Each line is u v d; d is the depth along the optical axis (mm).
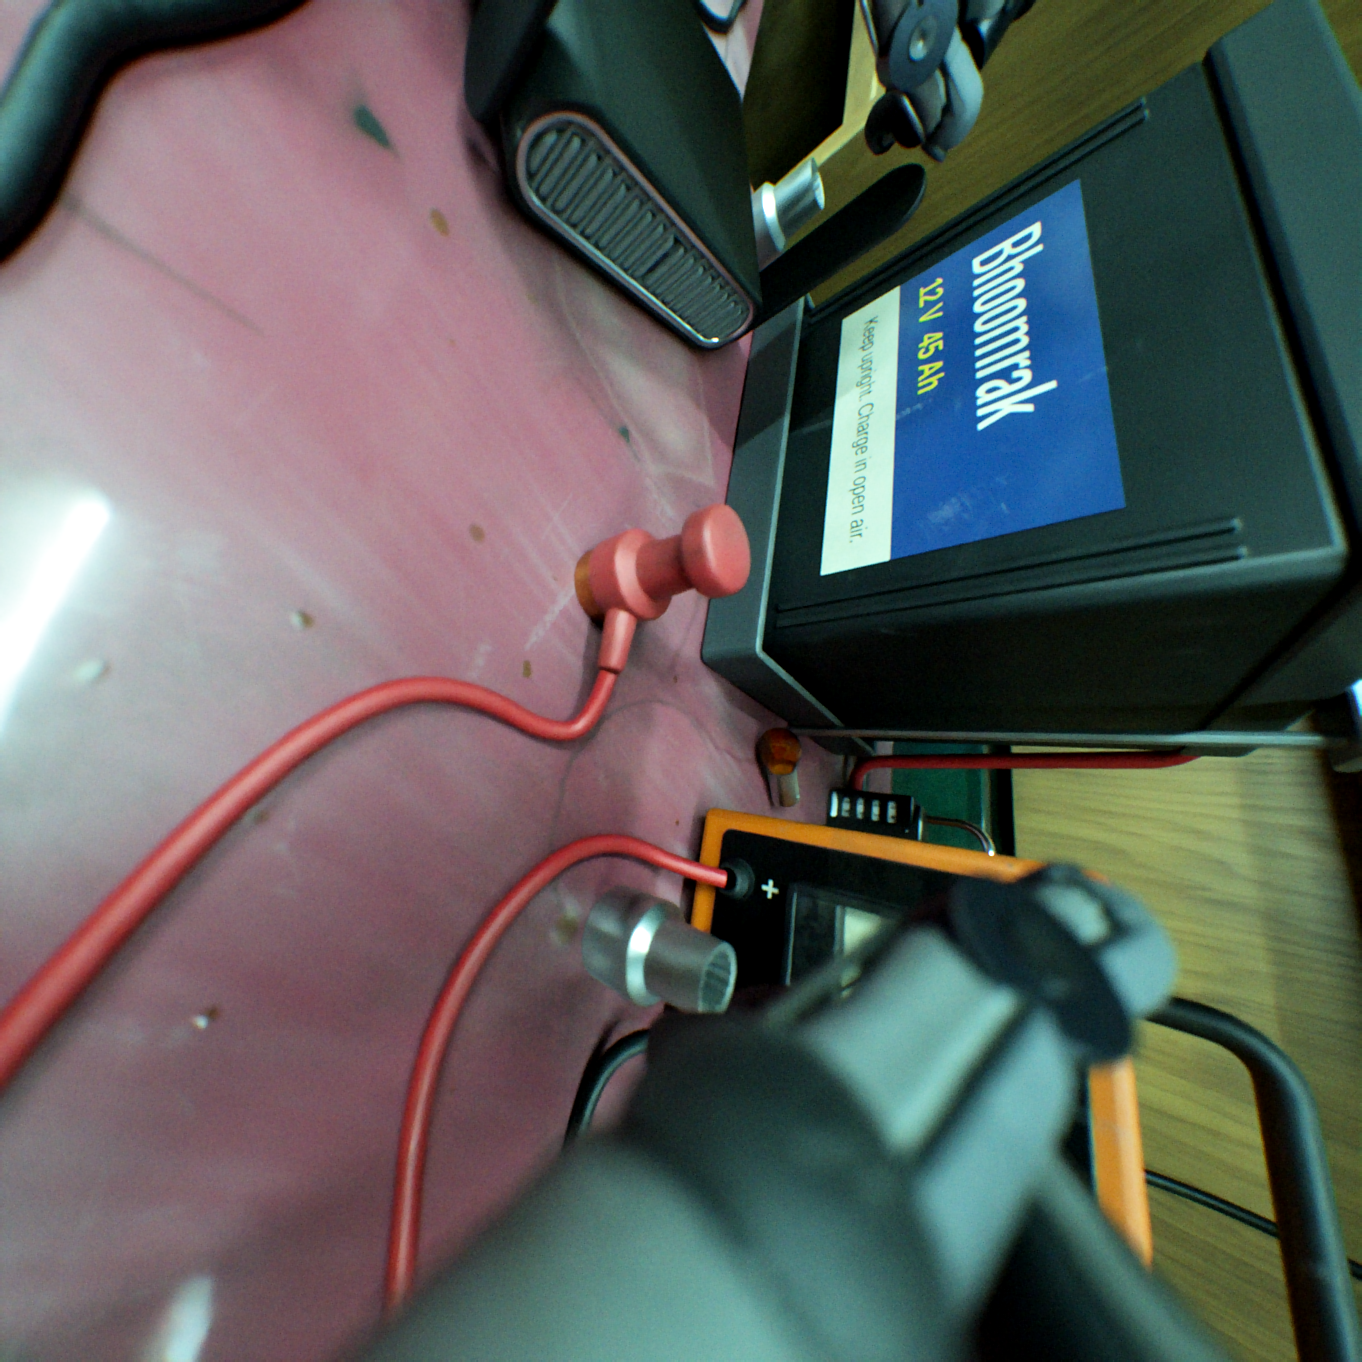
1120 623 125
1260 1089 119
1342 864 270
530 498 130
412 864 101
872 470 177
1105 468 126
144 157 74
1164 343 127
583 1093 132
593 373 152
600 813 146
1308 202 115
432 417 109
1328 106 118
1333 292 106
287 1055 83
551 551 135
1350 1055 249
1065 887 54
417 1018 101
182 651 75
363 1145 92
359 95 99
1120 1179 88
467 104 110
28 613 63
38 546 64
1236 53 138
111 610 69
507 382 126
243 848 80
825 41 690
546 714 131
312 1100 86
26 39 63
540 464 133
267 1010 81
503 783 120
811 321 230
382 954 96
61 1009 61
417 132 109
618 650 131
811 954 129
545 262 138
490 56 102
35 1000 59
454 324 114
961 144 290
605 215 132
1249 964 279
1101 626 128
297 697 86
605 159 117
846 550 173
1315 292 108
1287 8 132
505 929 113
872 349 198
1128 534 118
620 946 127
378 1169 94
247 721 81
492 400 122
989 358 160
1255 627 115
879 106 158
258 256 85
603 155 117
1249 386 112
